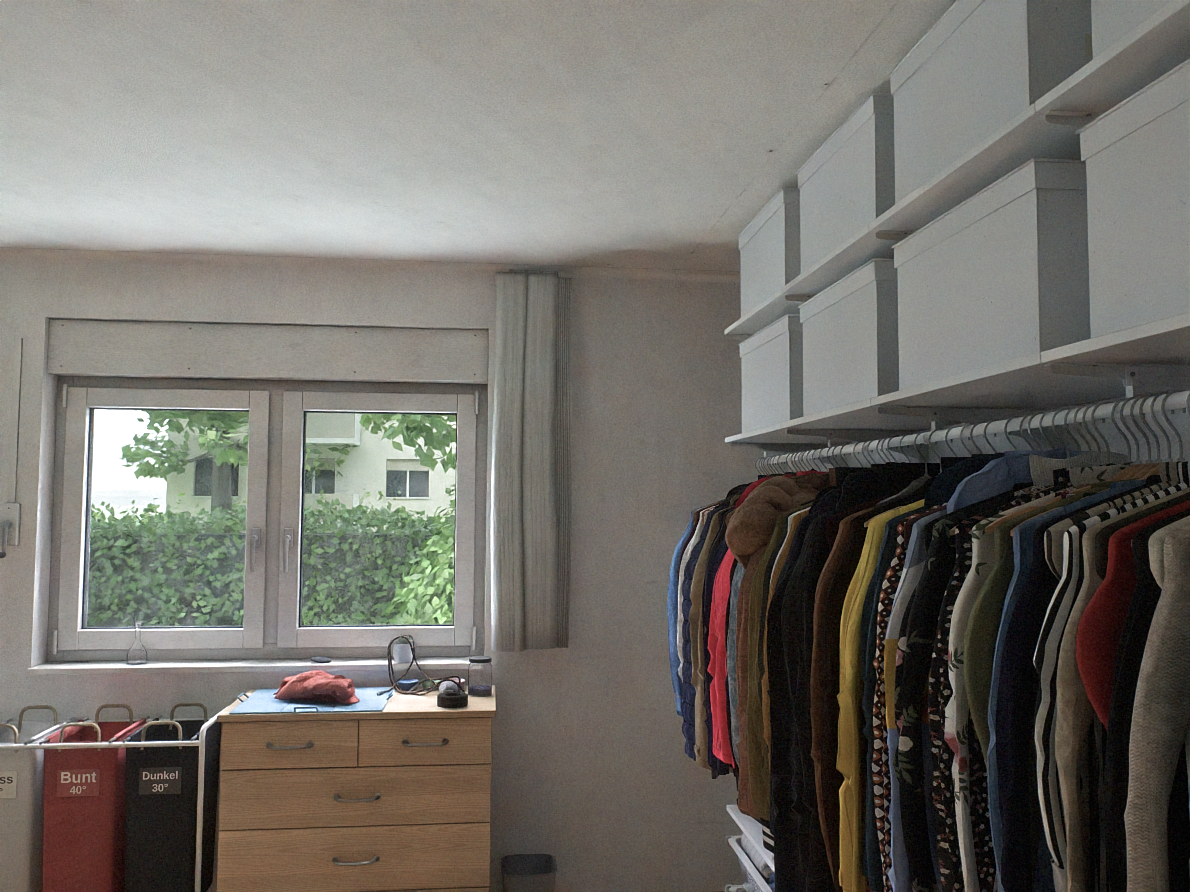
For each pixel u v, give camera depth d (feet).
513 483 11.556
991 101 5.057
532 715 11.769
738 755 7.626
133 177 8.700
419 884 10.126
